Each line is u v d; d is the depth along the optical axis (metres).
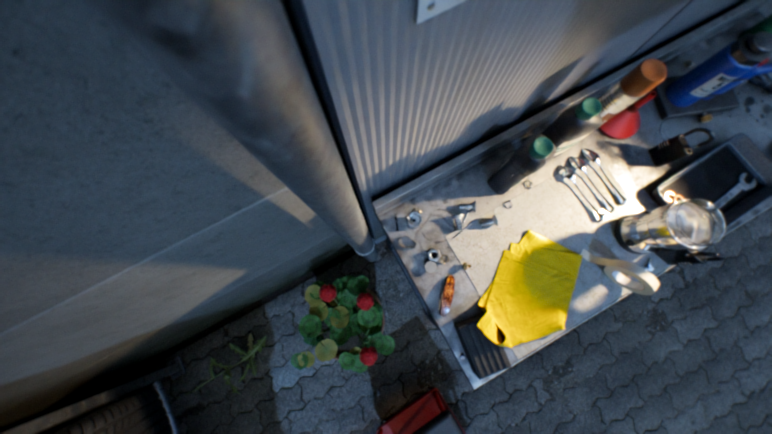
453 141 0.694
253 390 1.485
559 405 1.462
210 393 1.484
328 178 0.306
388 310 1.554
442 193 0.792
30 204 0.290
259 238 0.709
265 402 1.474
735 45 0.661
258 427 1.452
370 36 0.277
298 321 1.547
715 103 0.812
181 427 1.456
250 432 1.449
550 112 0.769
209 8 0.109
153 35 0.111
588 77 0.788
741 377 1.480
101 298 0.565
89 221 0.355
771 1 1.900
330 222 0.484
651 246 0.701
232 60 0.131
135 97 0.247
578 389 1.475
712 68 0.703
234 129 0.185
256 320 1.549
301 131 0.209
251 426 1.454
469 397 1.473
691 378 1.480
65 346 0.703
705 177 0.792
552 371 1.493
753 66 0.661
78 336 0.687
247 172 0.431
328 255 1.404
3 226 0.298
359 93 0.348
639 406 1.459
